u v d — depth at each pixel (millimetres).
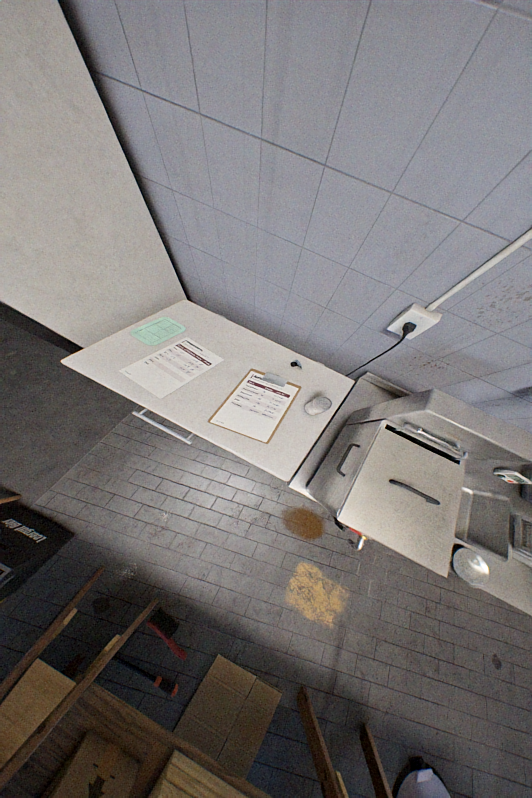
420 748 851
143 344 660
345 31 230
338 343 731
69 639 824
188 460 1231
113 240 532
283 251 508
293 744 798
